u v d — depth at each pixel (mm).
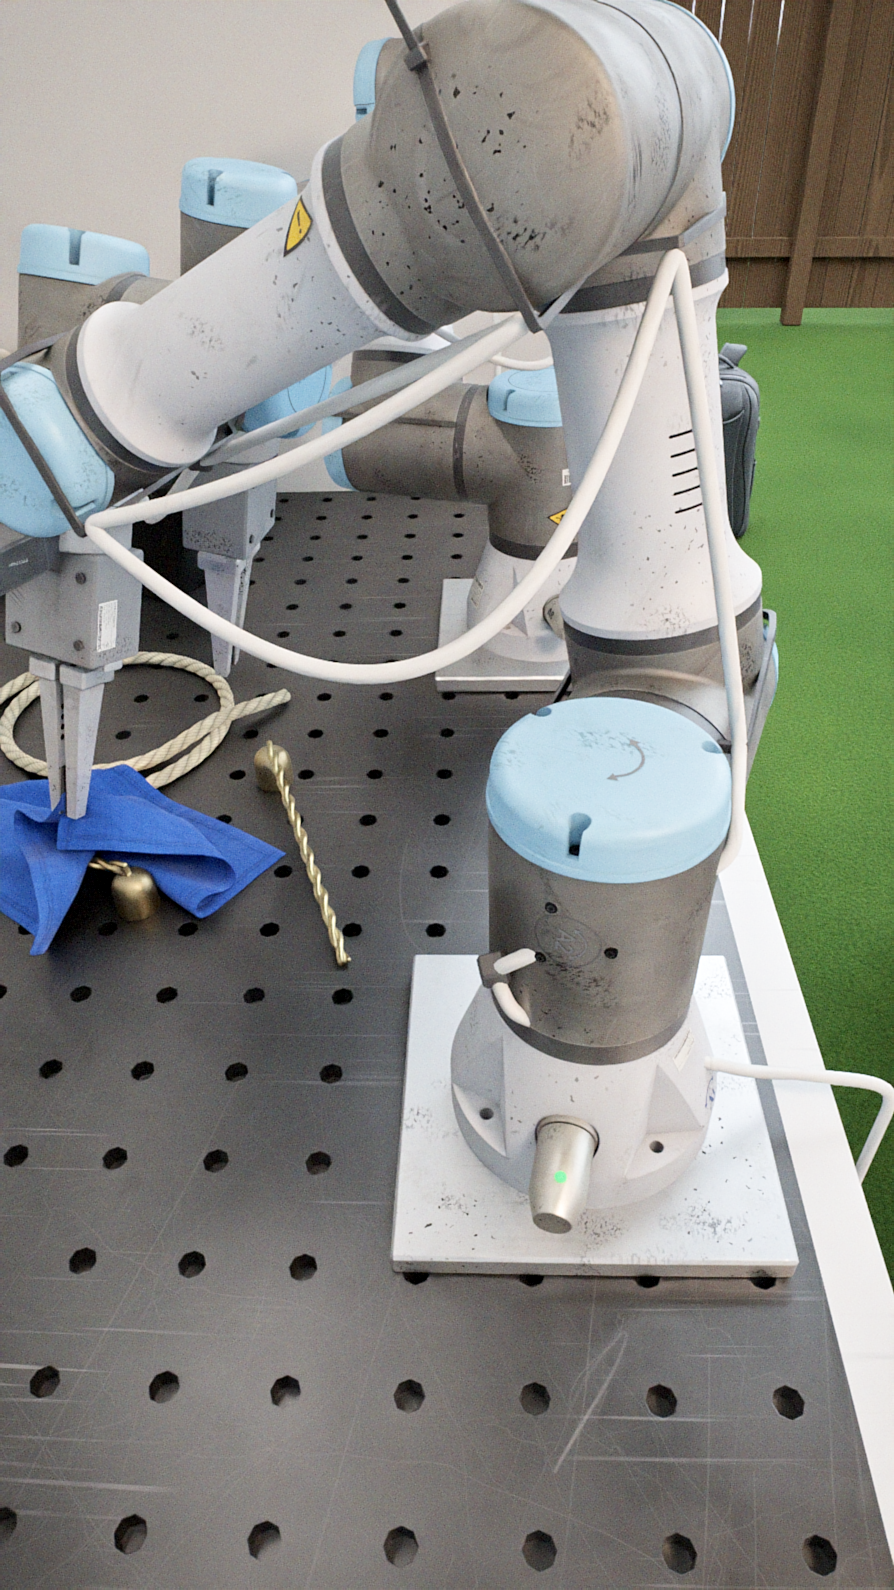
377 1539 354
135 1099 507
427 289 287
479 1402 390
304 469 1129
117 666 561
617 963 363
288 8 861
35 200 964
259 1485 369
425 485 769
